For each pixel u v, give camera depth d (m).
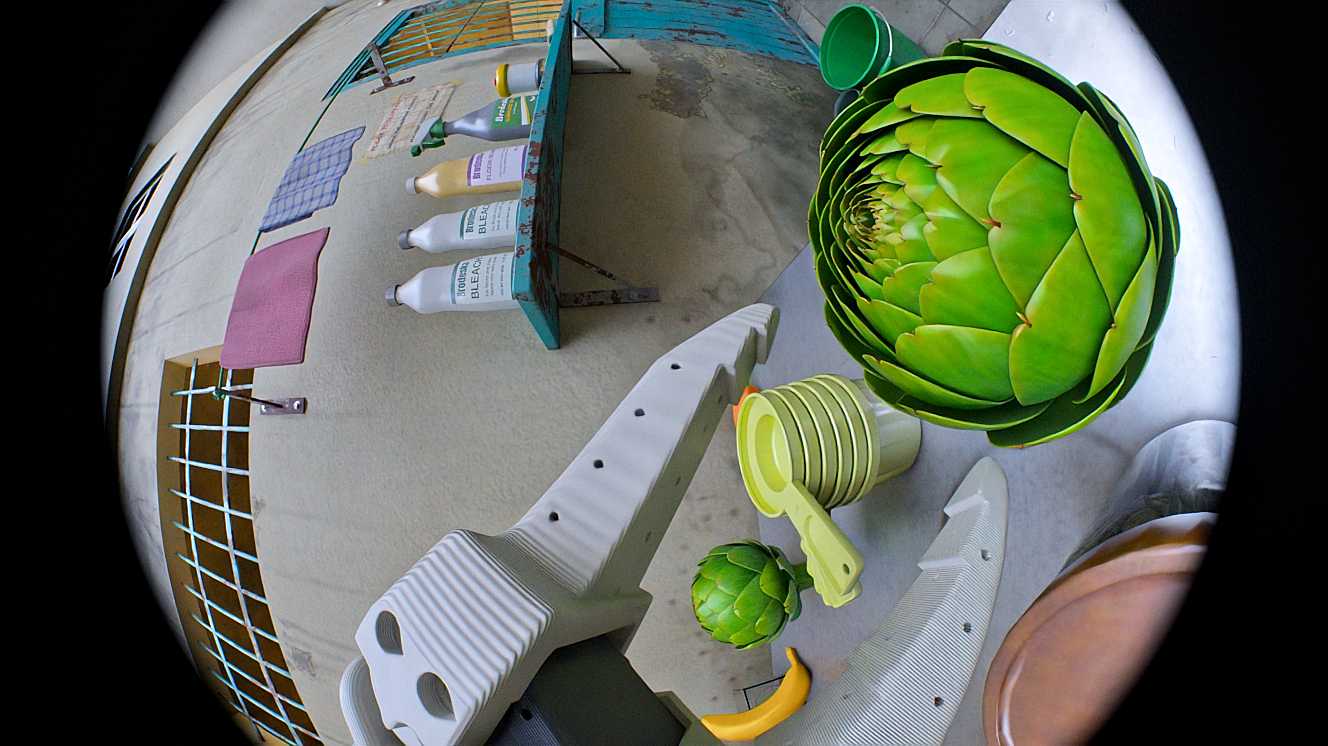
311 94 0.596
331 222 0.492
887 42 0.552
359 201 0.515
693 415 0.050
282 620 0.252
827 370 0.287
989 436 0.066
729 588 0.250
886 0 0.625
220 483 0.584
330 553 0.336
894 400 0.091
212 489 0.527
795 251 0.626
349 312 0.455
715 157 0.668
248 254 0.426
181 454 0.391
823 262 0.092
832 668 0.246
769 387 0.406
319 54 0.680
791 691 0.262
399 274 0.491
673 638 0.406
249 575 0.576
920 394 0.066
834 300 0.091
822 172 0.081
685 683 0.383
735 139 0.698
